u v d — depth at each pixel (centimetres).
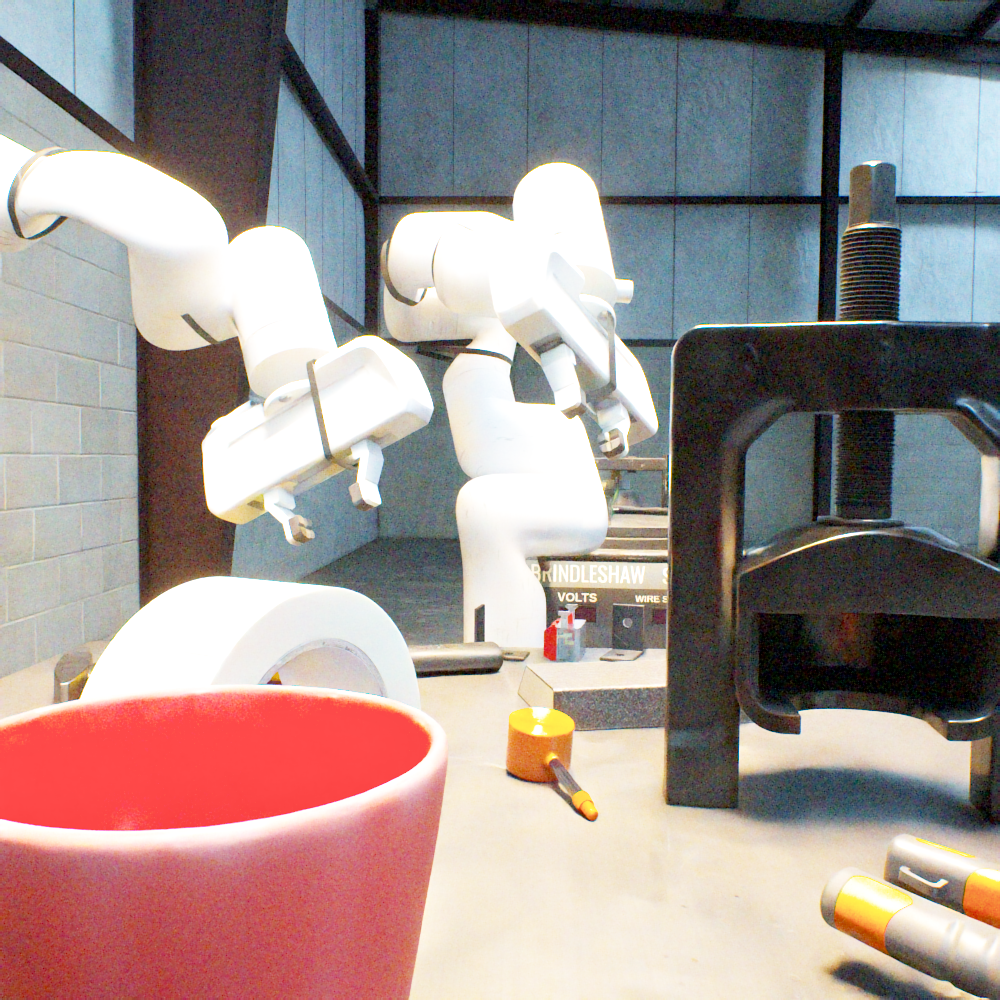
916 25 1206.2
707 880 37.6
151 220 74.5
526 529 110.9
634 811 44.9
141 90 477.8
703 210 1238.4
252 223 472.3
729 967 31.2
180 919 16.6
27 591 376.0
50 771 23.8
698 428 45.0
